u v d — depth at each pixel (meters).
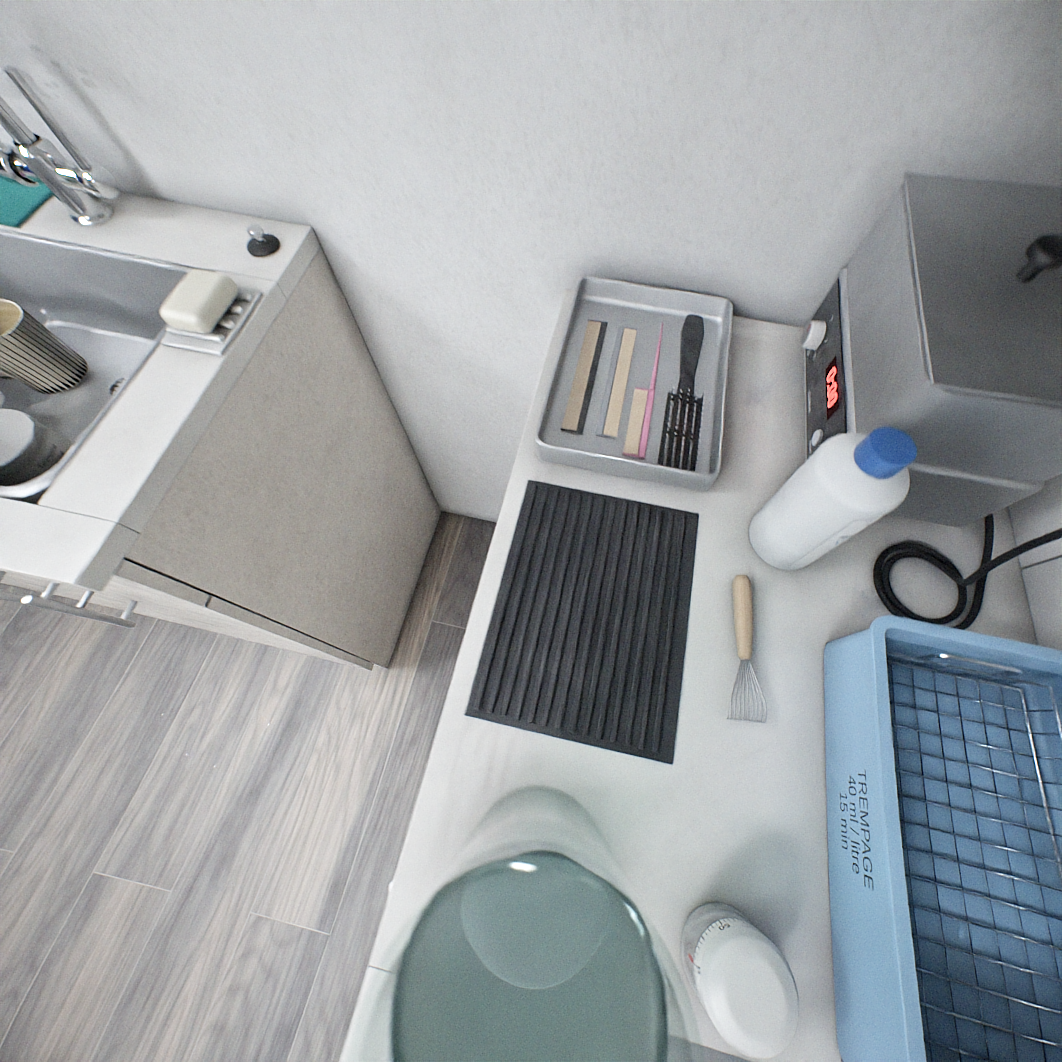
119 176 0.661
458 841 0.375
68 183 0.603
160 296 0.672
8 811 1.159
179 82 0.535
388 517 1.109
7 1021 1.006
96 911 1.080
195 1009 1.012
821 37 0.394
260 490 0.660
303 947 1.051
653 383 0.557
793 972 0.344
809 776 0.396
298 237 0.645
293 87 0.511
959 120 0.421
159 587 0.532
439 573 1.414
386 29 0.450
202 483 0.560
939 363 0.338
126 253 0.629
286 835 1.136
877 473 0.335
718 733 0.409
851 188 0.480
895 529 0.491
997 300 0.363
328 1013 1.007
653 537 0.483
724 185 0.501
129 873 1.107
